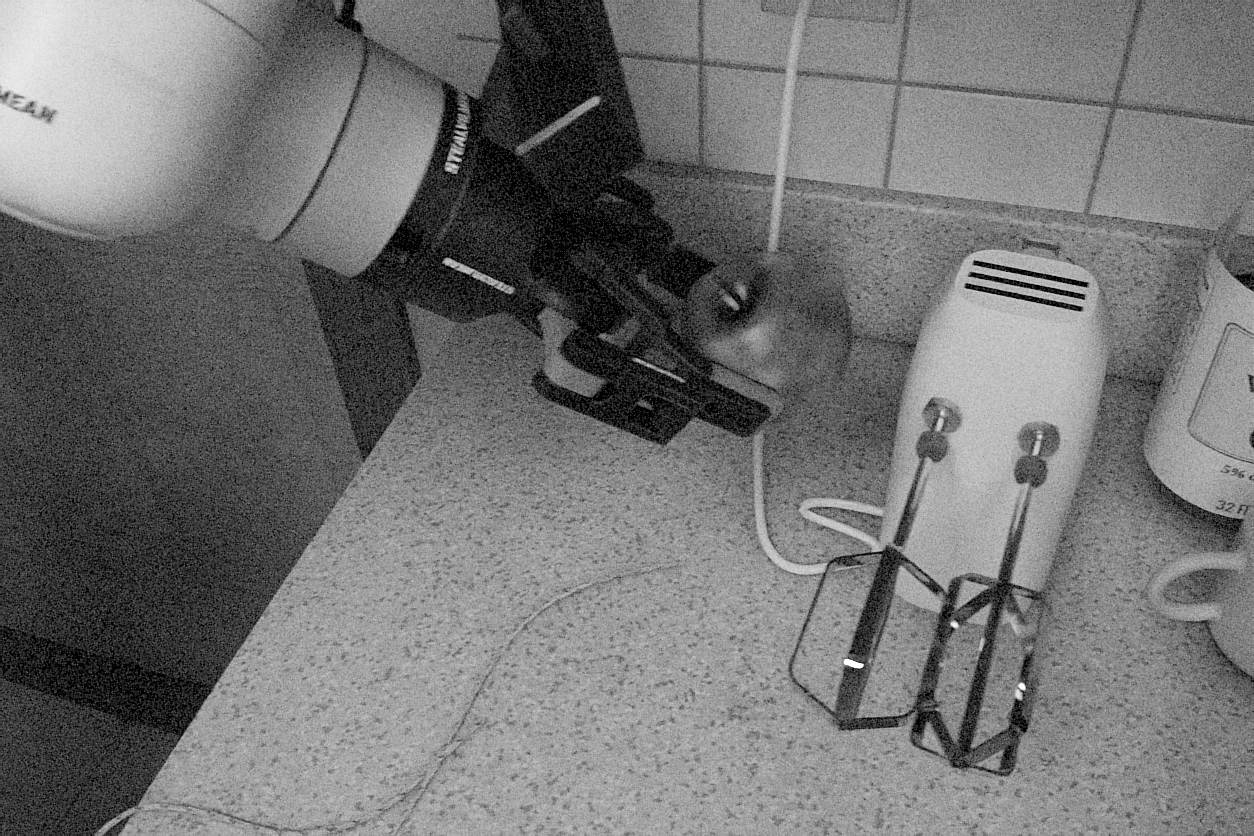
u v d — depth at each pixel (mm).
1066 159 604
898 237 649
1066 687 521
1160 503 599
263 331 1054
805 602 561
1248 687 516
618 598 567
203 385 1131
